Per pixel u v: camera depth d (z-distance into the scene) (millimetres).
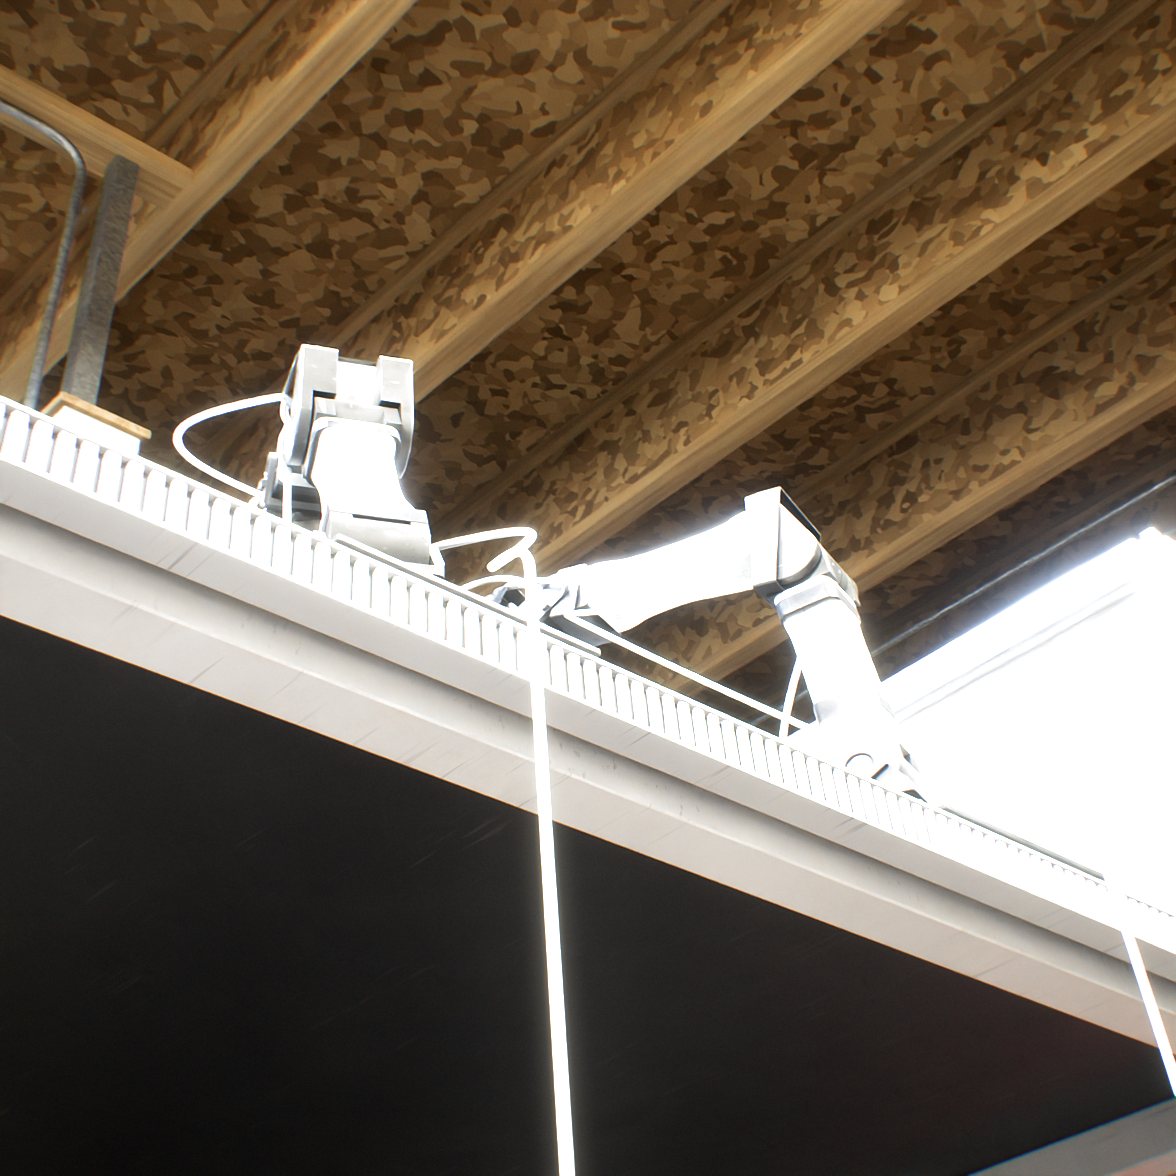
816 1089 1569
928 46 3576
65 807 1149
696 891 1283
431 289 3847
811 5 3201
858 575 4259
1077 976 1318
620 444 4179
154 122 3611
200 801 1153
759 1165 1700
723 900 1295
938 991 1431
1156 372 3889
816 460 4515
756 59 3259
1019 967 1301
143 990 1351
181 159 3464
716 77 3340
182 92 3560
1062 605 2015
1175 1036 1410
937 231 3659
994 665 2093
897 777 1444
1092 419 3927
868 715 1508
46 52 3472
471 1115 1570
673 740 1085
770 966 1381
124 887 1231
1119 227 3974
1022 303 4135
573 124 3638
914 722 2160
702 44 3442
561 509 4240
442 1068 1491
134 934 1283
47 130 3125
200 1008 1380
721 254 3967
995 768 2033
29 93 3085
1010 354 4222
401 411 1462
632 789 1099
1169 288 3977
